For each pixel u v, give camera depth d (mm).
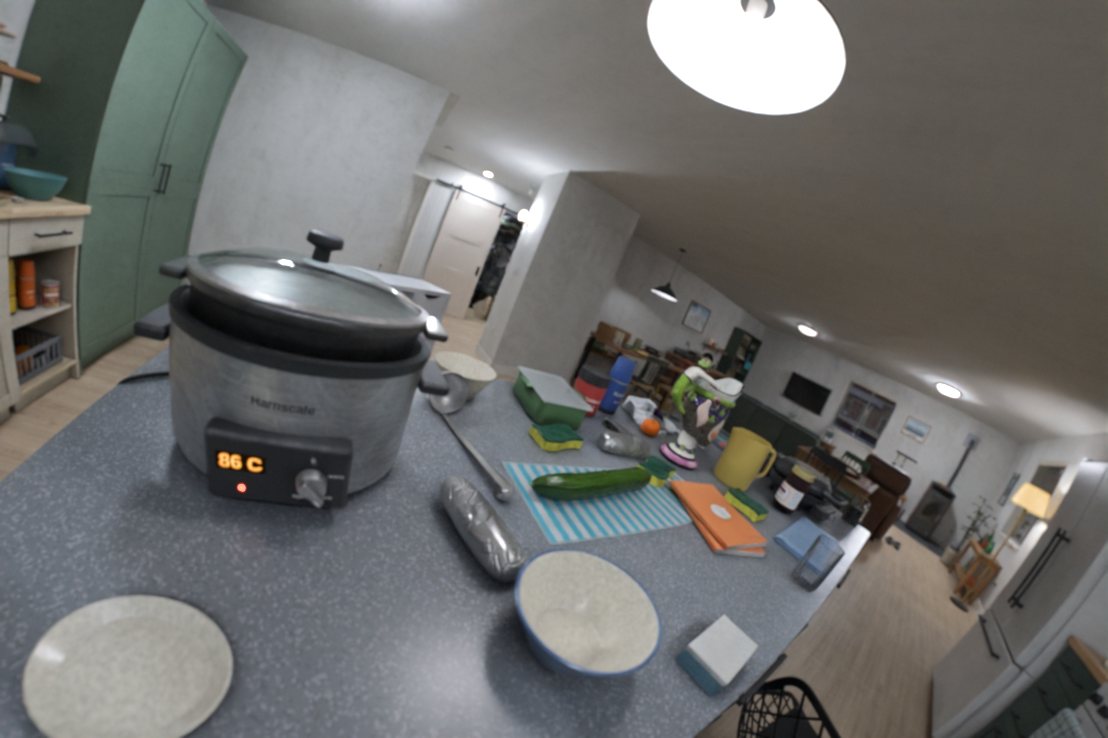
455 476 428
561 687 239
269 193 2013
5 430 446
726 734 815
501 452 627
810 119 1136
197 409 229
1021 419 2386
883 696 978
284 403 258
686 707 240
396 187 2480
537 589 313
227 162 1751
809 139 1270
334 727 138
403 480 439
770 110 582
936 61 512
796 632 375
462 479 425
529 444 702
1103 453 1058
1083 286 636
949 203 982
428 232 5250
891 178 1133
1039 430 2207
